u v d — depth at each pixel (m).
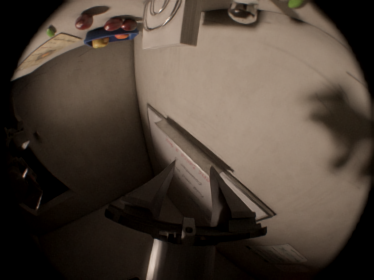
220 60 0.222
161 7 0.088
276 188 0.232
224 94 0.263
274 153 0.214
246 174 0.308
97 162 0.908
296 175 0.175
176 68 0.353
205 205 0.628
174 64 0.351
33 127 0.232
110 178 1.157
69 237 0.602
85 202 0.985
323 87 0.075
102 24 0.132
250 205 0.321
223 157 0.363
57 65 0.227
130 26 0.178
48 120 0.349
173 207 1.552
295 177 0.178
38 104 0.223
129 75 0.693
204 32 0.202
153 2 0.086
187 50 0.277
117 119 0.851
